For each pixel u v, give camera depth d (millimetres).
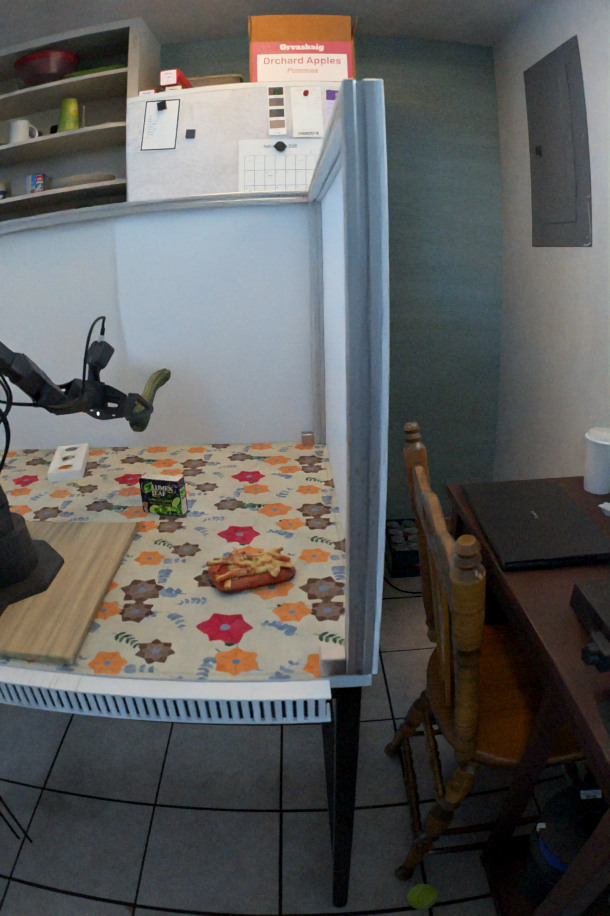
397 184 2044
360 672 610
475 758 811
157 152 1323
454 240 2115
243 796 1173
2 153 1723
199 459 1317
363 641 593
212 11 1556
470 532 1046
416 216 2084
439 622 954
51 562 805
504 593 914
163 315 1320
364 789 1190
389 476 2414
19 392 1361
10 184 1973
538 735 701
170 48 1835
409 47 1857
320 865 965
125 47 1756
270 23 1288
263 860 979
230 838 1040
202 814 1108
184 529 972
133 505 1069
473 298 2188
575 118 1337
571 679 601
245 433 1419
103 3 1353
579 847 616
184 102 1276
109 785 1170
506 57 1736
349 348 491
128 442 1414
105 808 1092
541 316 1817
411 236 2109
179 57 1850
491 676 1011
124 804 1114
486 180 2038
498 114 1944
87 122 1913
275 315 1332
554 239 1631
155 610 733
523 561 858
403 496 2444
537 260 1800
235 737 1380
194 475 1220
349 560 555
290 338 1350
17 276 1268
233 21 1665
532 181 1732
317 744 1354
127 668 610
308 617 720
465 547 606
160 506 1025
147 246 1267
